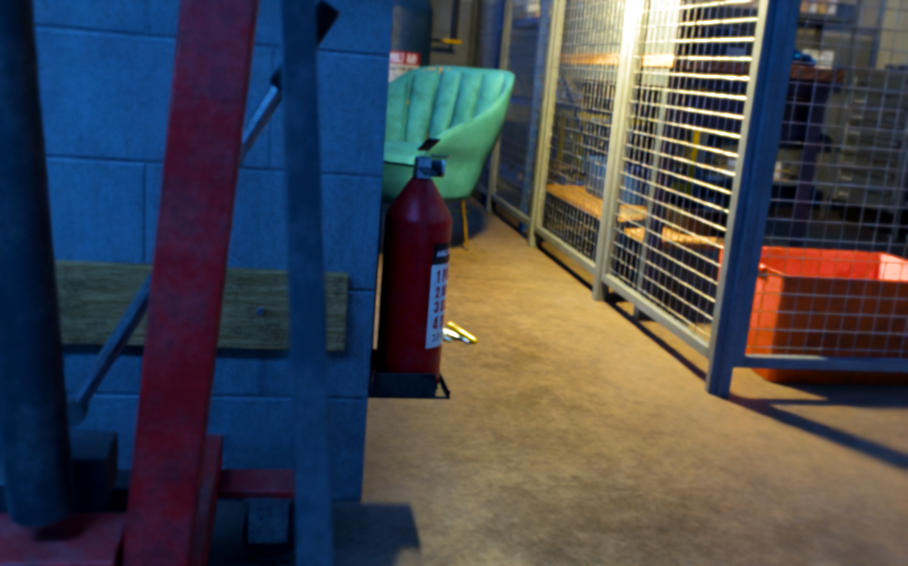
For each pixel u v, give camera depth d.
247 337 1.605
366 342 1.671
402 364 1.734
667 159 3.097
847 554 1.698
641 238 3.232
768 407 2.452
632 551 1.642
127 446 1.642
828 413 2.445
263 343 1.612
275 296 1.596
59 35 1.466
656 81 3.127
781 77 2.326
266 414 1.671
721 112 3.157
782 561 1.652
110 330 1.563
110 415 1.624
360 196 1.606
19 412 1.002
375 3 1.535
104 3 1.466
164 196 0.971
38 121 0.960
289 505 1.495
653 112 3.394
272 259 1.607
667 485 1.924
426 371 1.749
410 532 1.642
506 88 3.918
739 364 2.499
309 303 0.842
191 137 0.962
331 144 1.577
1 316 0.977
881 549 1.728
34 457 1.016
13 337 0.981
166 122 1.524
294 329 0.835
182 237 0.984
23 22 0.928
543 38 4.619
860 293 2.625
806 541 1.734
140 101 1.509
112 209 1.542
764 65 2.327
